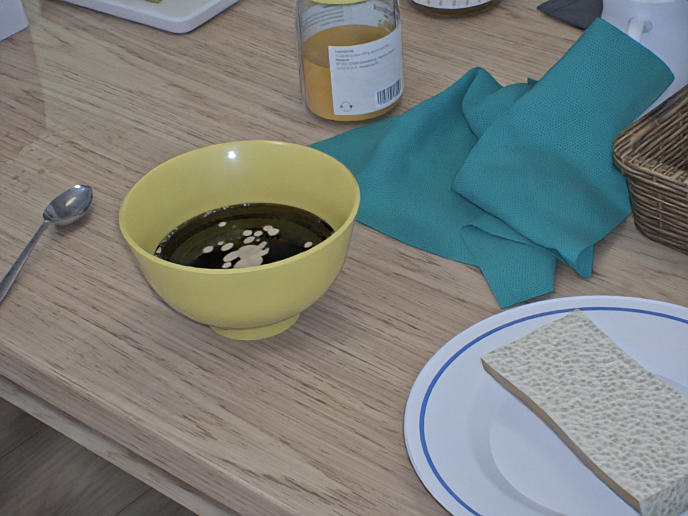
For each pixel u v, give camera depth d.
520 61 1.153
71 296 0.953
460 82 1.056
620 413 0.781
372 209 1.002
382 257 0.963
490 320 0.872
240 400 0.862
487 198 0.969
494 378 0.841
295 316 0.915
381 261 0.960
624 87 0.997
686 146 0.985
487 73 1.057
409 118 1.043
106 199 1.039
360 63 1.063
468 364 0.847
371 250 0.970
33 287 0.963
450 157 1.049
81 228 1.013
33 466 1.957
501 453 0.803
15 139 1.112
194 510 0.946
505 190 0.966
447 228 0.981
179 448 0.837
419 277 0.943
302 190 0.937
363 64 1.064
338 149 1.067
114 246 0.994
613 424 0.776
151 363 0.894
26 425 2.021
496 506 0.759
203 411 0.857
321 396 0.860
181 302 0.863
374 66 1.068
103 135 1.108
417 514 0.781
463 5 1.205
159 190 0.922
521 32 1.190
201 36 1.222
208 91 1.150
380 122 1.093
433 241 0.971
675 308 0.869
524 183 0.973
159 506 1.882
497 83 1.064
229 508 0.916
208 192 0.943
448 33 1.197
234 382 0.875
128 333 0.919
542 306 0.879
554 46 1.168
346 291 0.937
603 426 0.775
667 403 0.783
